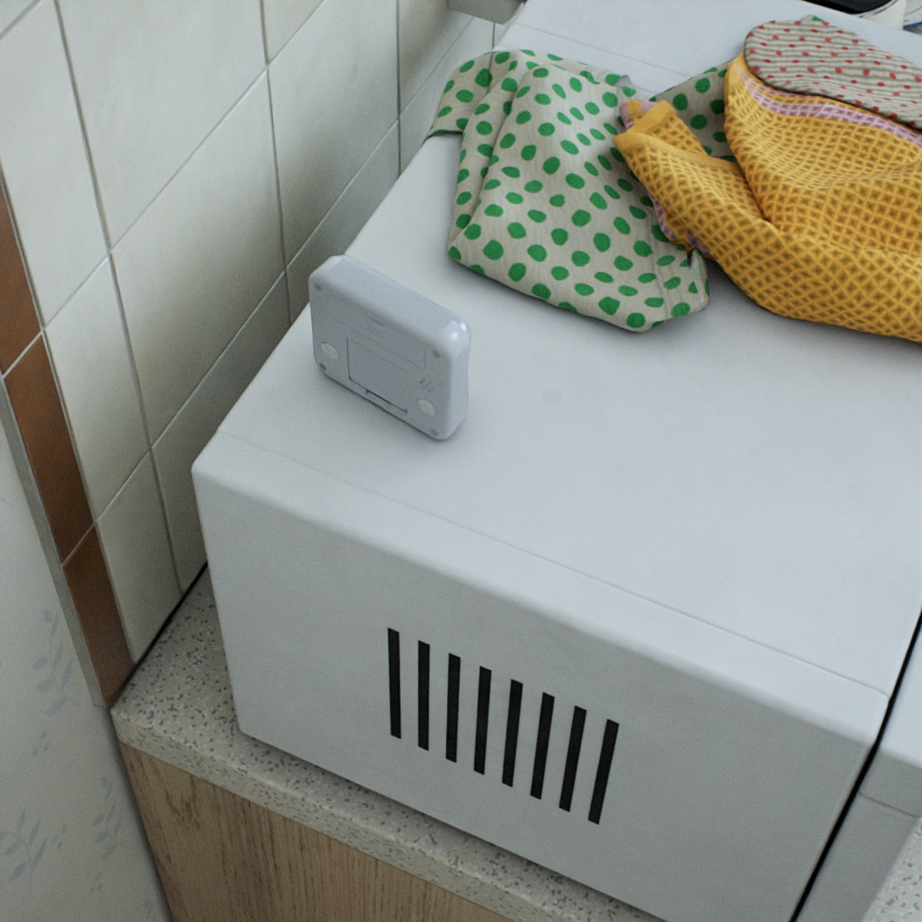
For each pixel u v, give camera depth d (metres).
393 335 0.722
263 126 0.888
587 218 0.823
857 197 0.809
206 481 0.750
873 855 0.735
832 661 0.693
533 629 0.720
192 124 0.811
